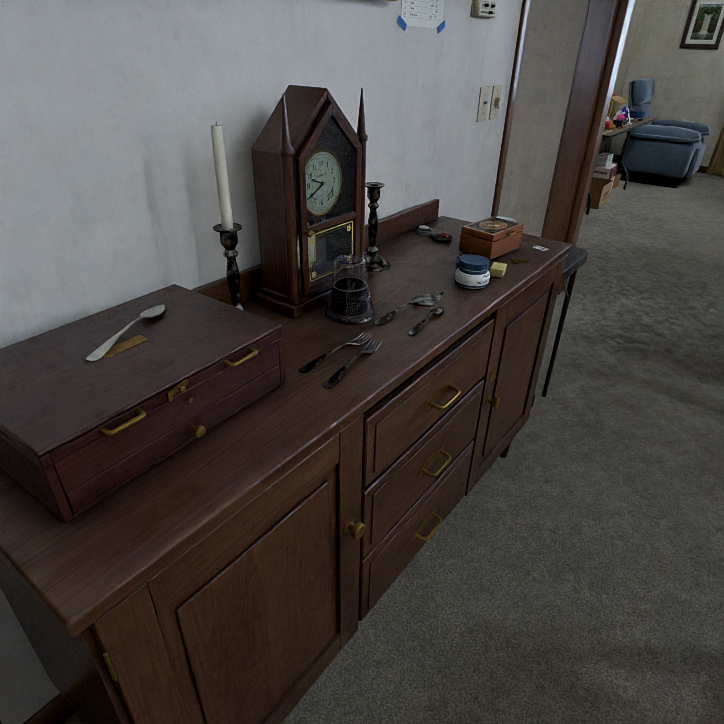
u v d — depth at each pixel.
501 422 1.675
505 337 1.420
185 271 1.099
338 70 1.258
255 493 0.728
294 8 1.099
